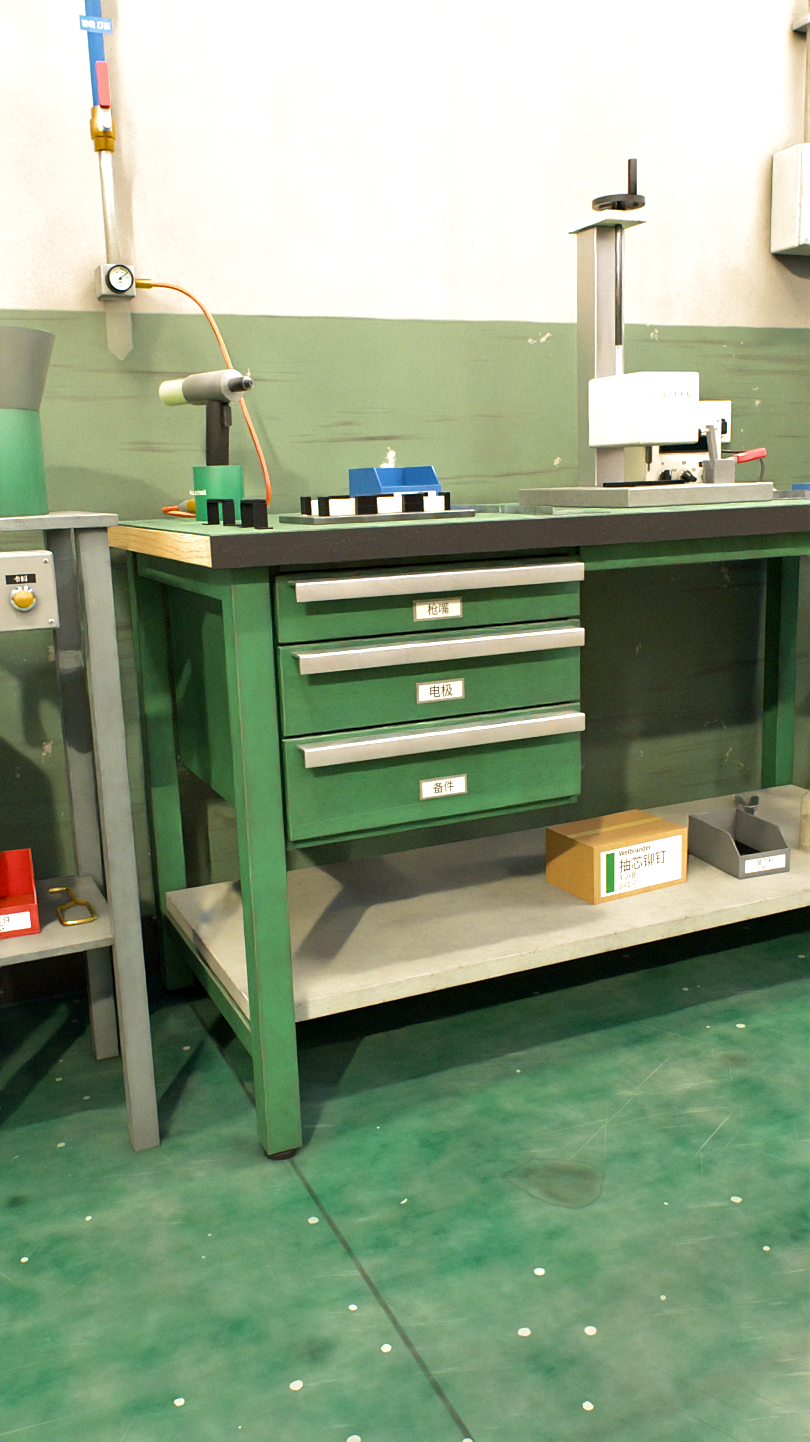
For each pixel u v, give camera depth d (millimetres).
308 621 1504
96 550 1494
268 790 1521
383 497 1732
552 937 1846
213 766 1865
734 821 2244
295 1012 1649
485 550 1550
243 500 1544
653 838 2016
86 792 1841
